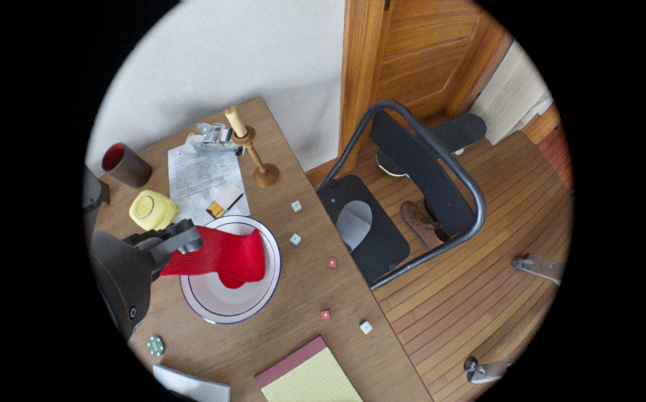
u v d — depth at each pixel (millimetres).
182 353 335
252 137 337
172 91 463
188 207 439
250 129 337
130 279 104
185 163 480
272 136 505
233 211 434
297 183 457
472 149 1366
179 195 449
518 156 1345
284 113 708
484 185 1264
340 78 695
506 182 1270
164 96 461
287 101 672
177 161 483
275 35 478
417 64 924
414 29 757
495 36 881
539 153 1357
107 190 452
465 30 870
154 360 326
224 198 433
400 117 1265
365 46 605
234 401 308
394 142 562
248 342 346
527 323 956
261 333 352
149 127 501
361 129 590
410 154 538
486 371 781
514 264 1044
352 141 626
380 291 1054
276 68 556
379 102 514
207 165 476
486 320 982
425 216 1196
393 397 310
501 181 1273
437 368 911
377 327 354
